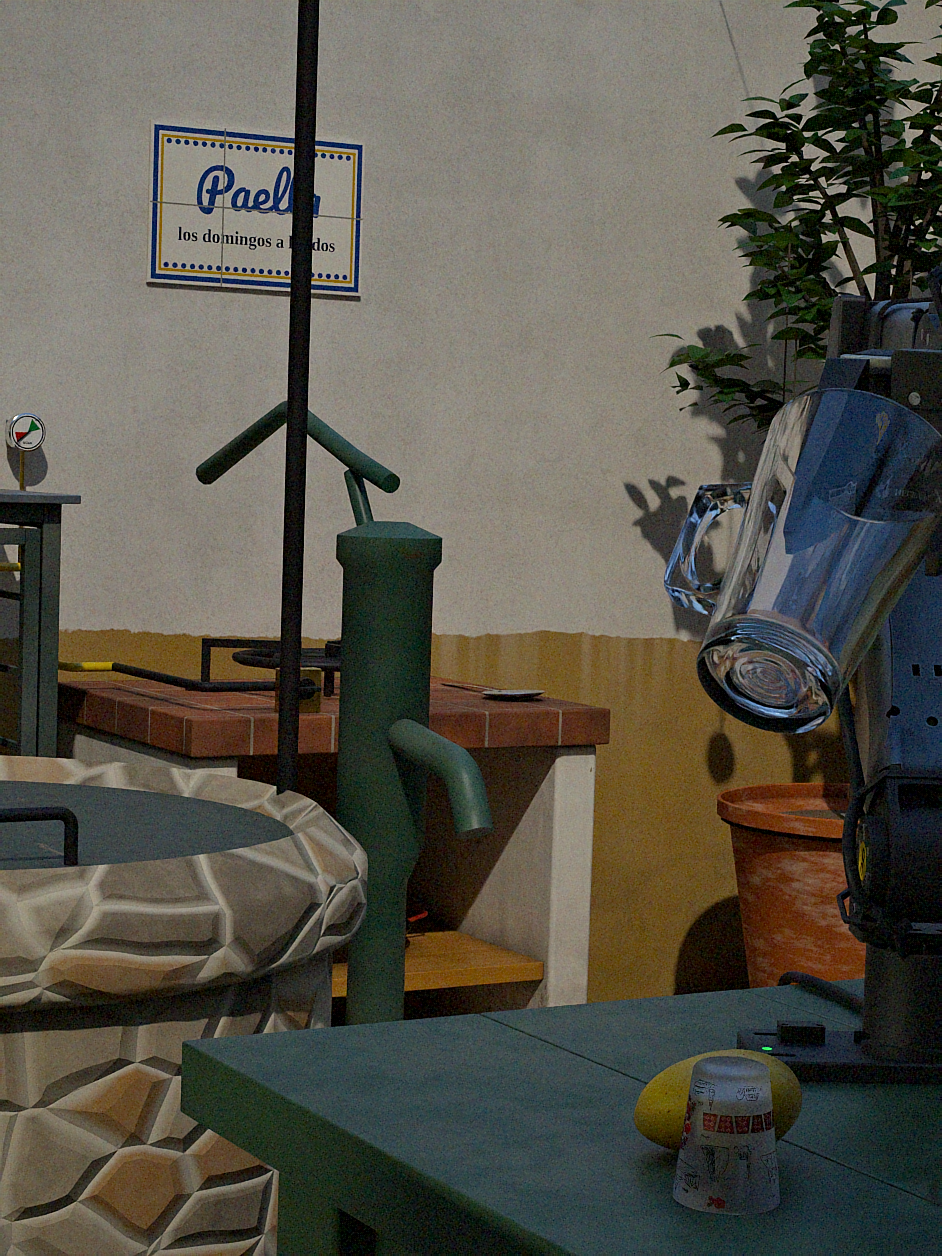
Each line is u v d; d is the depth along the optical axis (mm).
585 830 4238
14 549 4337
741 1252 1024
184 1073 1358
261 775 4605
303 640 4626
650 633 4999
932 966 1320
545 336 4830
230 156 4470
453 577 4772
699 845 5094
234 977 2088
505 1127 1205
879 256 4579
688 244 4975
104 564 4421
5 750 4359
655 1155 1164
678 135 4945
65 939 1977
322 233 4570
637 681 4992
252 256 4505
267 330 4540
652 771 5025
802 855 4462
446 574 4764
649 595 4991
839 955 4469
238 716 3904
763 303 5075
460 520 4771
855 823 1332
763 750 5154
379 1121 1208
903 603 1386
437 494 4742
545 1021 1436
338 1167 1198
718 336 5027
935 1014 1322
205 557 4516
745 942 4661
